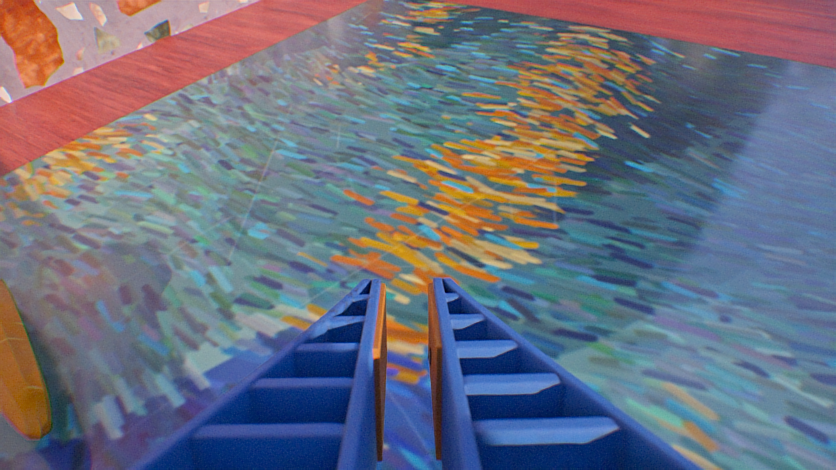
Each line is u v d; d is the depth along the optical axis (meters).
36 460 0.238
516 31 0.586
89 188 0.402
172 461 0.064
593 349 0.268
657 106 0.446
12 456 0.240
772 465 0.219
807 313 0.276
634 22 0.595
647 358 0.262
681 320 0.278
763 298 0.286
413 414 0.246
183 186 0.397
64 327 0.298
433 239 0.336
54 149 0.455
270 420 0.080
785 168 0.372
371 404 0.086
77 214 0.378
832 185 0.355
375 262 0.324
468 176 0.385
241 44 0.611
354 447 0.063
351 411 0.071
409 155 0.410
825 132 0.404
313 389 0.078
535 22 0.603
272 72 0.541
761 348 0.262
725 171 0.373
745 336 0.268
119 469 0.233
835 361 0.254
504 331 0.096
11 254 0.349
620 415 0.069
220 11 0.690
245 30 0.645
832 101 0.438
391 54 0.557
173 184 0.399
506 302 0.294
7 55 0.519
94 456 0.239
